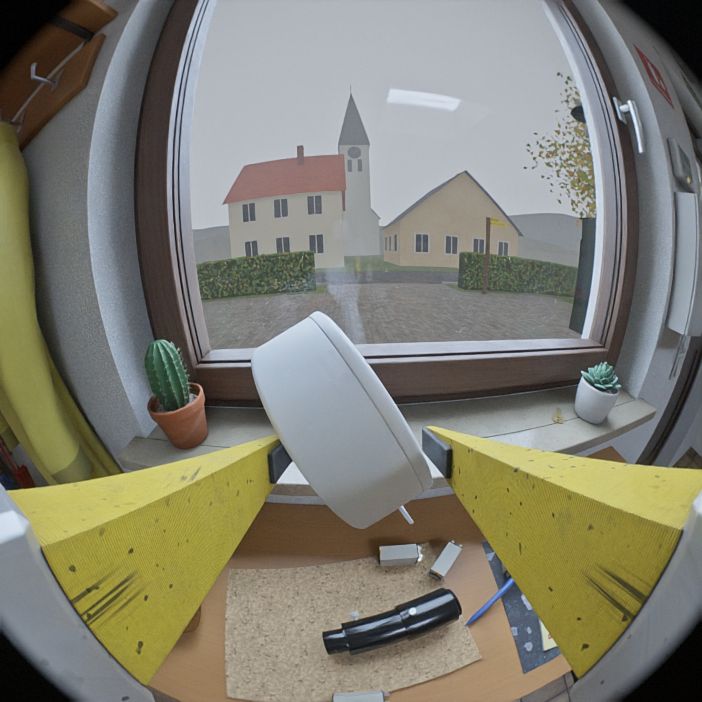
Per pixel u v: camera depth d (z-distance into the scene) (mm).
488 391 415
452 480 69
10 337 139
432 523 328
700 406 433
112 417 317
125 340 300
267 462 73
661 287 243
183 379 307
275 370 88
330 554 291
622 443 385
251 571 253
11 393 142
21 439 207
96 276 231
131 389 308
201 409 323
